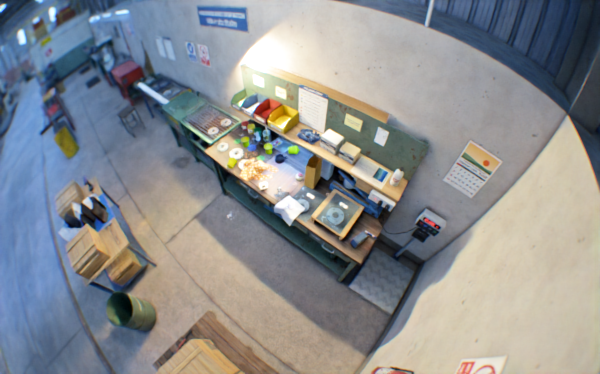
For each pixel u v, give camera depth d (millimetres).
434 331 1144
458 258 1544
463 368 609
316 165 2196
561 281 369
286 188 2220
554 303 349
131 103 4550
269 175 2306
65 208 1894
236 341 1921
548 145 812
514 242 865
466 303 1015
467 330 818
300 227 2123
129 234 2609
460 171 1460
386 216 2023
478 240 1358
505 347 468
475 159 1314
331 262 2404
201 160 3355
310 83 1859
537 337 334
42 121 4648
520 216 917
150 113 4301
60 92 6101
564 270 379
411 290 2189
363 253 1811
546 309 376
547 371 179
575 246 366
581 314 183
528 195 908
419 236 2015
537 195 805
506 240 963
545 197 716
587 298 190
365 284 2336
